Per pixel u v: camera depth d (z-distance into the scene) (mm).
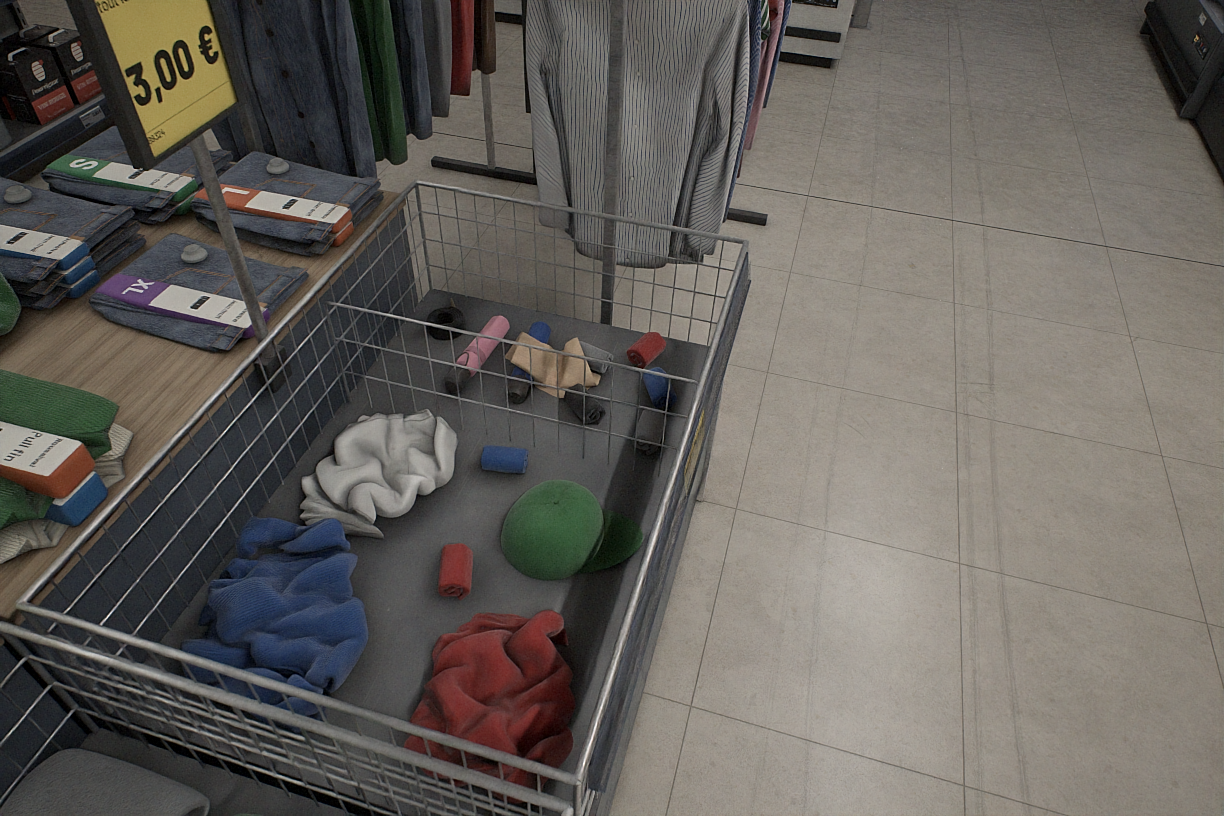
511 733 1207
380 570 1469
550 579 1462
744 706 1873
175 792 1072
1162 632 2044
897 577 2137
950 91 4363
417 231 3241
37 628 1094
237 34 1961
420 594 1436
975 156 3839
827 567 2153
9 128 3437
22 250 1535
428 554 1497
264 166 1856
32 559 1158
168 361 1464
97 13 992
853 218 3410
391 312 1890
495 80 4290
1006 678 1942
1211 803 1748
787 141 3891
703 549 2183
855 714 1867
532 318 2001
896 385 2674
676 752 1792
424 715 1215
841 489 2347
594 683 1327
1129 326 2937
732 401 2596
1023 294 3058
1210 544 2245
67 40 3496
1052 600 2101
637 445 1675
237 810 1172
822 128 4001
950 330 2890
